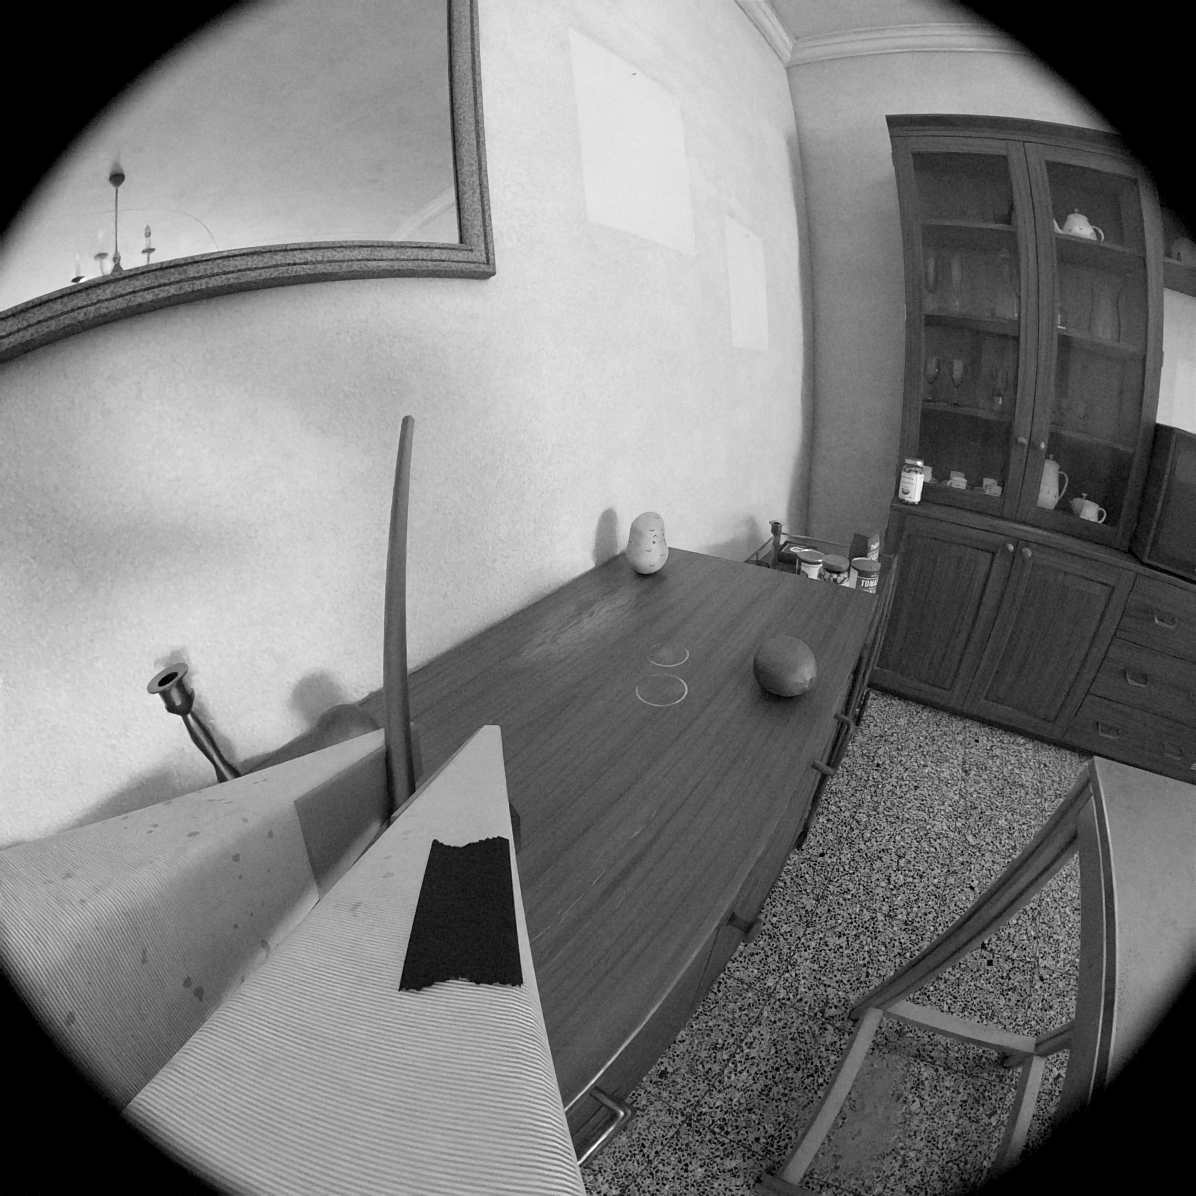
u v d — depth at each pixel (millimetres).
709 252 835
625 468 797
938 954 432
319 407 380
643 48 481
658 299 744
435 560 544
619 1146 473
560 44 375
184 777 333
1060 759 1075
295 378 351
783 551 1296
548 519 681
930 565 1258
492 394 541
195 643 333
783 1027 663
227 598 353
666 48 519
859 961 757
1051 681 1059
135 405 238
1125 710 863
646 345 753
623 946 242
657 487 893
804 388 1544
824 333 1514
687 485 986
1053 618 1006
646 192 633
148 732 299
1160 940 101
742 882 275
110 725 265
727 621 592
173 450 279
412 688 513
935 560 1240
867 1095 469
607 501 780
